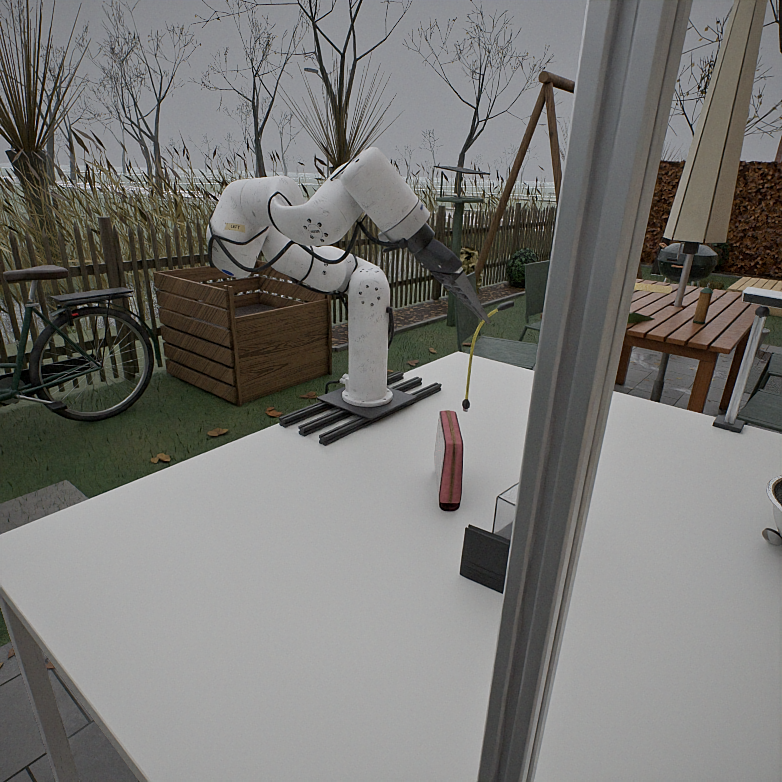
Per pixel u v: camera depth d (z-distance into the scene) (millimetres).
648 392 3770
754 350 1229
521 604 200
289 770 526
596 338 153
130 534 855
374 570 795
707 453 1177
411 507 949
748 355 1243
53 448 2759
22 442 2807
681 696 616
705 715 595
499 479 1047
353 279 1210
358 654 656
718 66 2526
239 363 3258
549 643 198
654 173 146
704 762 546
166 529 870
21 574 764
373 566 803
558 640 209
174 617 700
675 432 1272
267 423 3112
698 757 551
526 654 204
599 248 146
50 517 889
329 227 815
